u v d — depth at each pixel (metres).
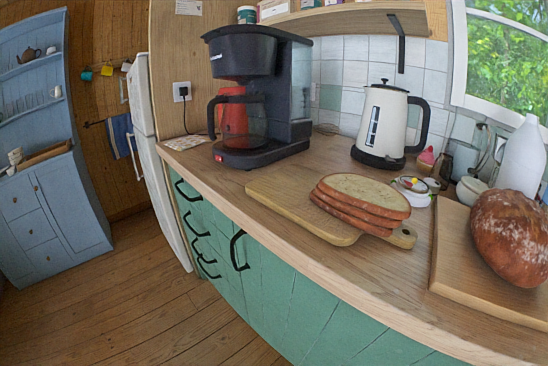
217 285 0.862
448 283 0.140
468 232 0.202
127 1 0.960
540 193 0.198
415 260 0.204
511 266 0.090
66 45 0.720
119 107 1.323
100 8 0.824
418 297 0.154
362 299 0.182
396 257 0.215
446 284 0.140
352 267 0.211
